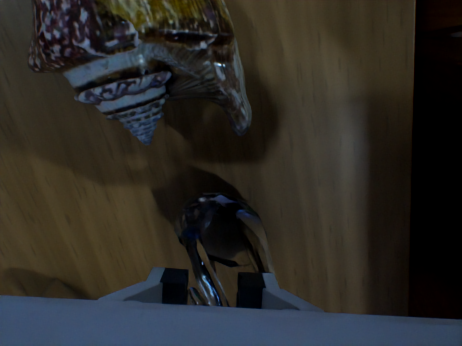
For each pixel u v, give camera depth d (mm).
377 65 175
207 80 146
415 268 470
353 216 211
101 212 208
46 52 125
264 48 171
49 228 212
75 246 217
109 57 127
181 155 194
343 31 169
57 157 193
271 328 84
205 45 137
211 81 146
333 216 210
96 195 203
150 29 124
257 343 78
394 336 85
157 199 205
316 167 197
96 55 123
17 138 189
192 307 93
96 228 212
